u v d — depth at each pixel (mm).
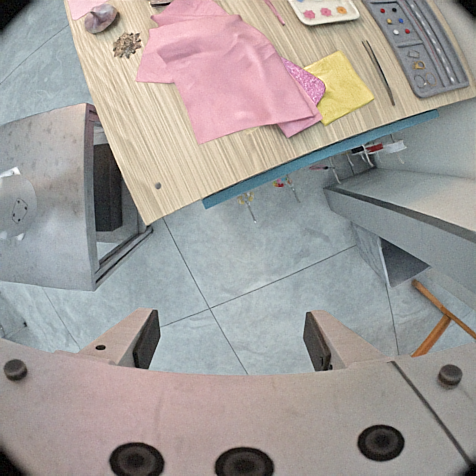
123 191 1008
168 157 404
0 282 1239
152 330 108
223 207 1187
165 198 419
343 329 102
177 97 382
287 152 408
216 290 1275
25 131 528
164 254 1227
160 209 422
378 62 363
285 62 361
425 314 1363
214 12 343
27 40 901
